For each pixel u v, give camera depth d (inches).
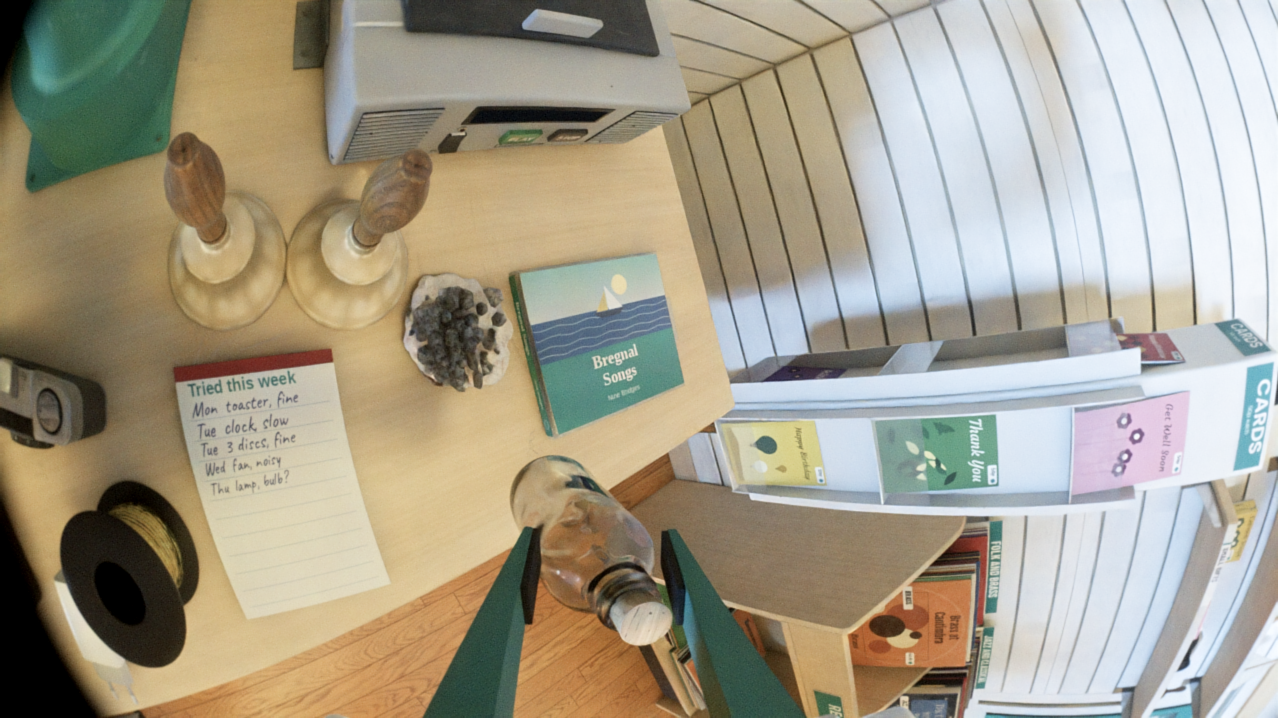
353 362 9.54
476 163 12.69
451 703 2.20
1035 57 26.83
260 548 6.48
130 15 2.94
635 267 16.28
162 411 5.53
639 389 15.67
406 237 10.95
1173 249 23.21
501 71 9.66
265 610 6.03
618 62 12.48
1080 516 30.94
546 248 14.22
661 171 18.47
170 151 2.94
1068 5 23.63
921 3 30.70
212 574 5.49
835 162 39.71
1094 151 25.97
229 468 6.41
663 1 25.42
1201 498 20.82
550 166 14.65
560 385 13.49
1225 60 16.09
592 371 14.40
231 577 5.66
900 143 35.73
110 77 3.00
